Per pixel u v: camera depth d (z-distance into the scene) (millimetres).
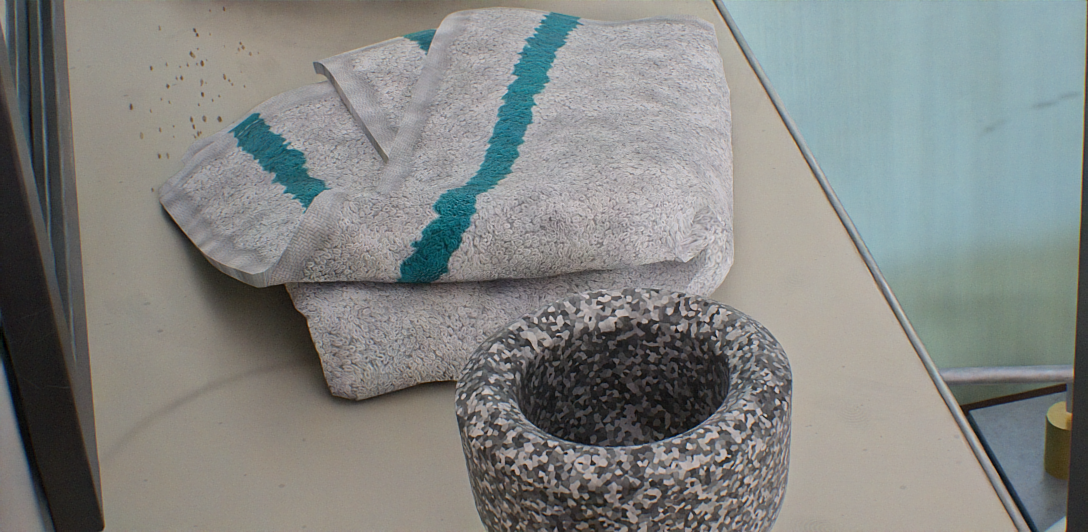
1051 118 1740
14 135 528
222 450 646
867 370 653
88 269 726
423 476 630
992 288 1807
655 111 720
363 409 657
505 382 556
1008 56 1706
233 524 620
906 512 602
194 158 754
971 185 1756
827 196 729
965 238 1779
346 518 618
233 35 845
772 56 1669
